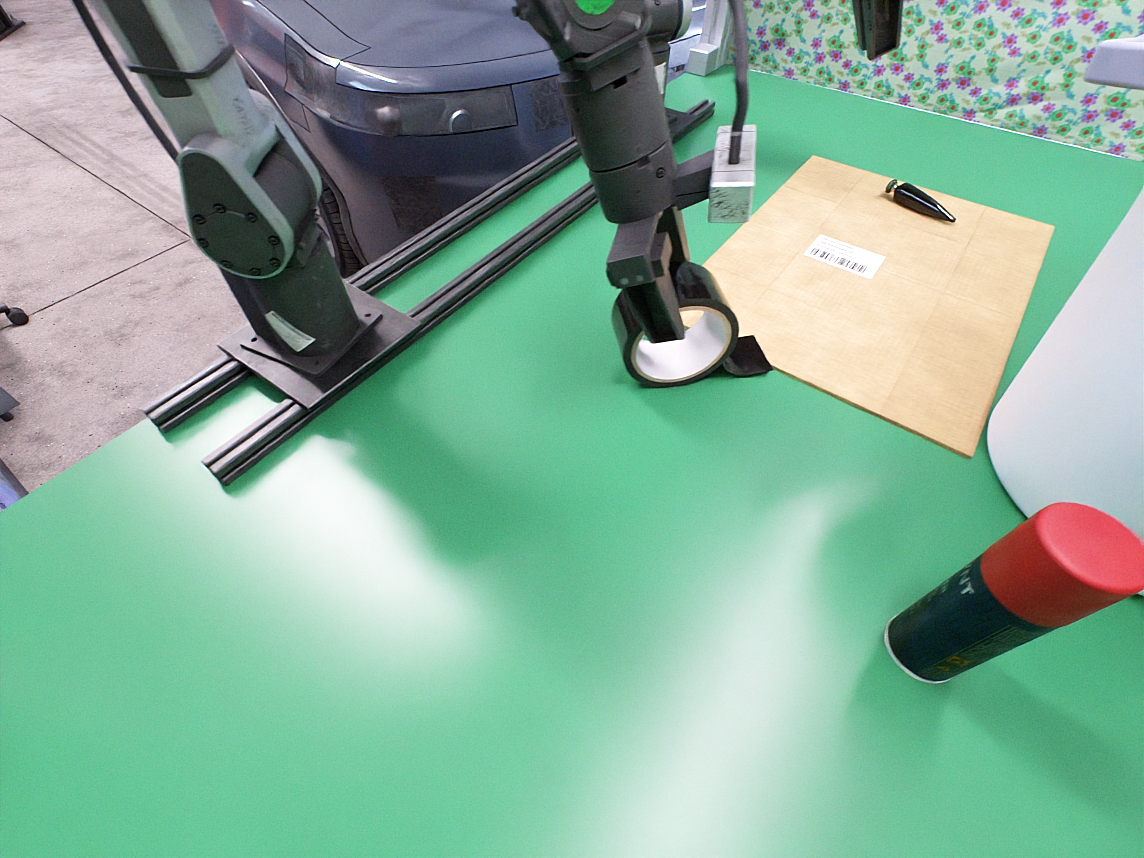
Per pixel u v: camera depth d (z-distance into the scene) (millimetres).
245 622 357
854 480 426
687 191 358
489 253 580
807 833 288
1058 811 294
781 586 373
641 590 371
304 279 417
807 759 309
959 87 814
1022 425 392
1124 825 290
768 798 298
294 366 462
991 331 528
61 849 284
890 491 420
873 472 431
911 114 846
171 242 2213
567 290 574
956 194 696
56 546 391
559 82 324
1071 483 357
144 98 3107
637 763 308
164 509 410
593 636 352
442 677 336
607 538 395
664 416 467
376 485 423
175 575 377
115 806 295
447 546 391
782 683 334
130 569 380
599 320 544
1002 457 414
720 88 909
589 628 355
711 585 373
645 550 389
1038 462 378
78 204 2395
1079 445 344
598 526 401
